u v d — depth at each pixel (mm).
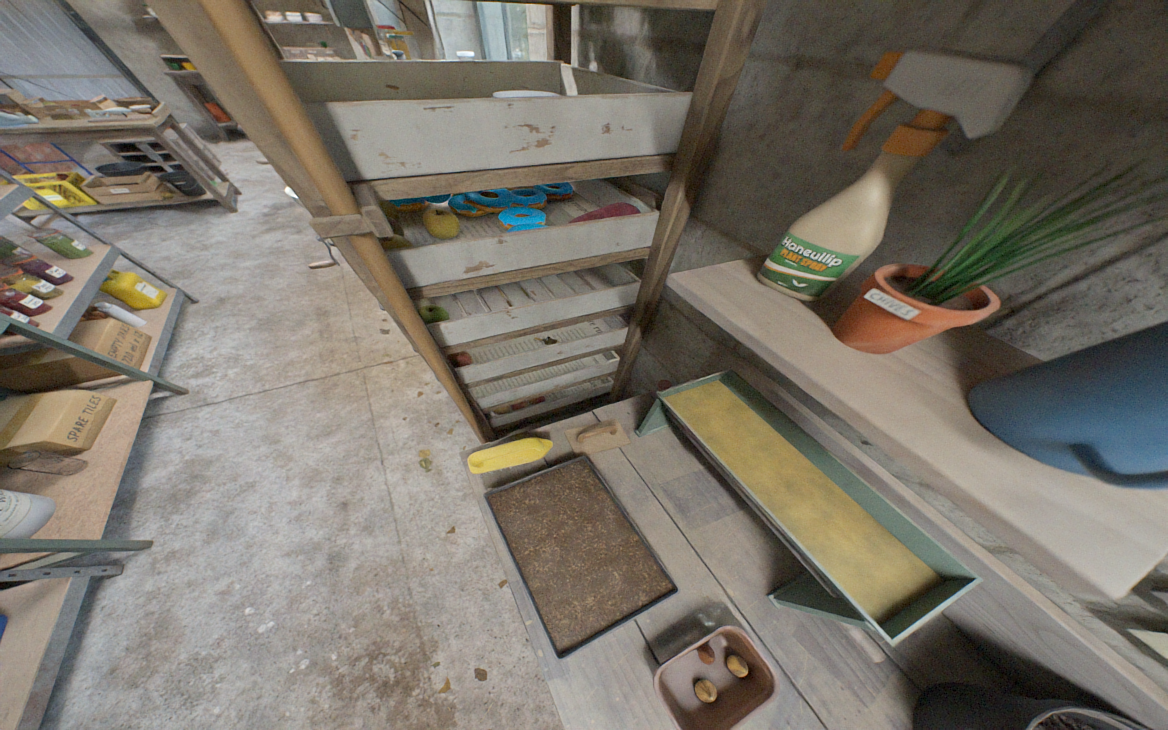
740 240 561
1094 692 388
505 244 558
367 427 1585
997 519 219
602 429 663
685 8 374
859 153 375
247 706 952
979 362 313
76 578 1050
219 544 1228
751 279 399
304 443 1517
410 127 376
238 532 1258
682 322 807
